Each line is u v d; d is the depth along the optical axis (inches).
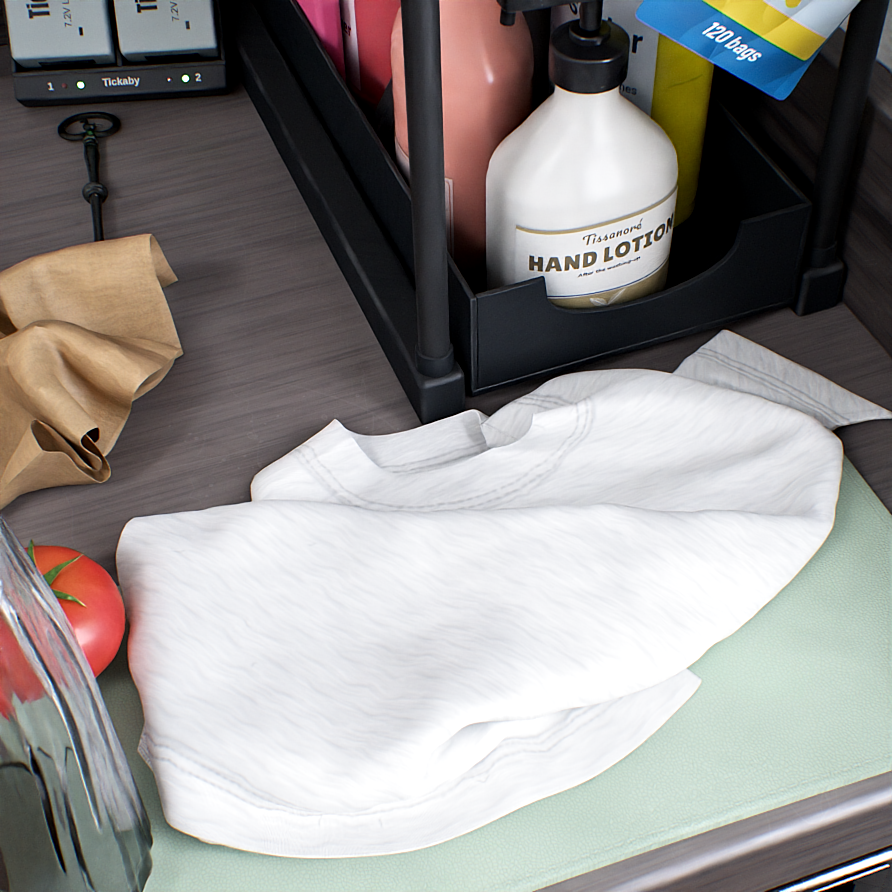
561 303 24.82
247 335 26.92
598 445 24.18
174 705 20.21
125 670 21.75
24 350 23.29
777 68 21.91
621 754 20.42
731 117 26.75
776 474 23.46
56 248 28.73
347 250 26.98
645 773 20.37
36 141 31.14
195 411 25.60
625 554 21.76
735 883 20.26
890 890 24.28
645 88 25.28
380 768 19.42
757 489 23.37
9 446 24.50
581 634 20.93
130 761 20.71
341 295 27.63
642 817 19.92
